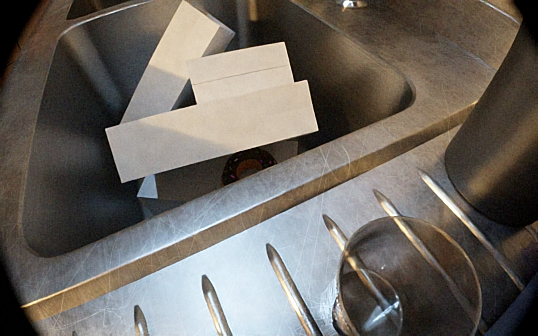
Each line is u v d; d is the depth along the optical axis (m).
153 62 0.415
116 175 0.443
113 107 0.545
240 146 0.339
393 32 0.328
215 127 0.330
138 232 0.166
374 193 0.187
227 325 0.137
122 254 0.157
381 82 0.302
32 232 0.182
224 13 0.529
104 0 0.753
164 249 0.159
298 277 0.154
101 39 0.449
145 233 0.166
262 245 0.166
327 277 0.153
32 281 0.144
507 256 0.153
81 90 0.421
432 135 0.219
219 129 0.331
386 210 0.178
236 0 0.518
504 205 0.155
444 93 0.248
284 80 0.387
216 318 0.138
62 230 0.227
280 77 0.385
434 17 0.322
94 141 0.401
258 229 0.173
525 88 0.117
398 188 0.189
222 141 0.334
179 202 0.428
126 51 0.489
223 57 0.364
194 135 0.326
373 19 0.354
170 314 0.142
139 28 0.470
